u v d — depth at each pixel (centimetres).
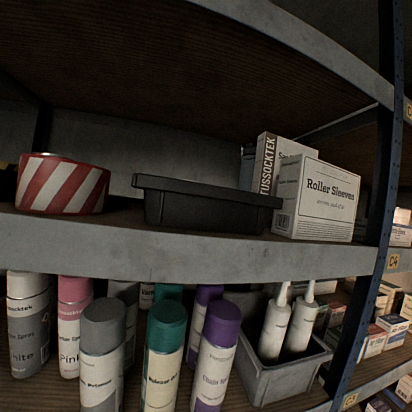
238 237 20.4
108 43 24.9
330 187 26.3
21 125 49.3
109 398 18.7
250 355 27.3
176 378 21.3
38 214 15.1
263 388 25.3
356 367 35.0
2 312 35.7
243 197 20.8
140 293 50.5
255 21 17.1
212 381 22.1
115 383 19.4
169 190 18.5
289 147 37.6
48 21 20.6
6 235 12.6
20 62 29.3
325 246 22.1
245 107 40.9
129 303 28.4
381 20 27.6
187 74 31.6
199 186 19.3
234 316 23.3
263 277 19.6
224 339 21.9
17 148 49.6
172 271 16.8
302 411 25.4
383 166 27.8
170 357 20.0
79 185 17.6
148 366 20.2
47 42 24.5
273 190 37.1
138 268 15.9
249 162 44.1
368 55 67.3
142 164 61.4
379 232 27.4
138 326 42.9
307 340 30.0
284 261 20.3
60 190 16.3
